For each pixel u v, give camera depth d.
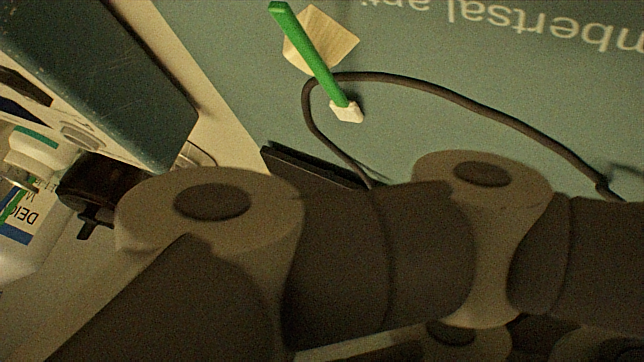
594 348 0.089
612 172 0.251
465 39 0.208
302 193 0.453
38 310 0.908
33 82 0.293
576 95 0.211
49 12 0.271
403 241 0.073
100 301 0.054
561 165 0.264
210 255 0.060
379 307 0.073
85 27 0.292
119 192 0.581
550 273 0.078
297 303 0.068
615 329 0.082
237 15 0.262
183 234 0.062
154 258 0.058
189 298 0.054
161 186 0.073
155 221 0.065
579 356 0.089
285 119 0.356
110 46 0.310
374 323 0.074
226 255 0.060
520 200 0.079
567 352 0.089
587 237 0.078
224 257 0.060
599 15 0.171
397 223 0.074
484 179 0.083
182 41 0.313
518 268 0.080
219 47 0.301
